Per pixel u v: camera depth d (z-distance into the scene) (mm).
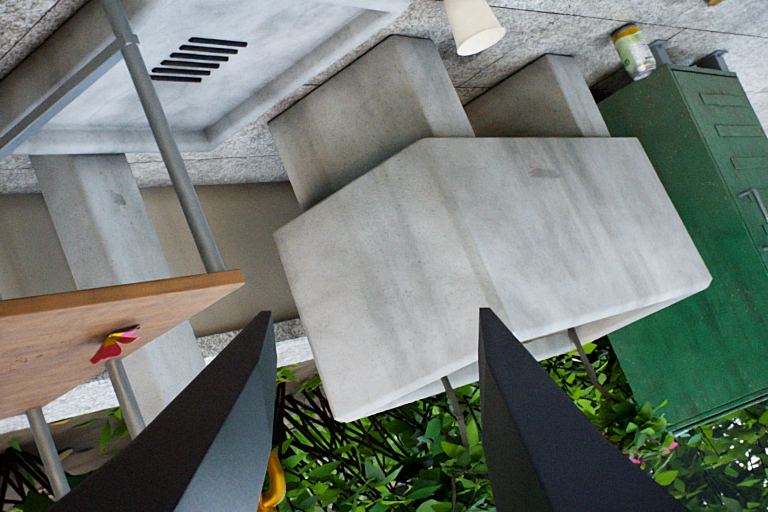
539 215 2242
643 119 2973
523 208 2207
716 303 2907
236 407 153
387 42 2185
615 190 2556
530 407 149
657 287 2485
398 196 2089
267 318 175
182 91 1950
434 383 2418
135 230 1978
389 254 2106
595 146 2585
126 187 2004
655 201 2692
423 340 2073
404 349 2097
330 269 2185
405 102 2174
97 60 1495
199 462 139
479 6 2061
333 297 2185
